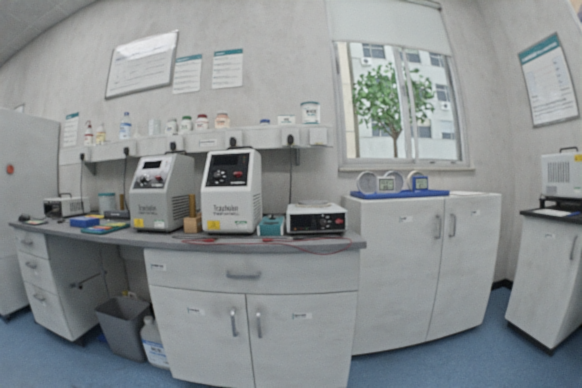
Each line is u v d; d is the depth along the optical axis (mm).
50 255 854
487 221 993
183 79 1494
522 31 979
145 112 1516
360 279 1030
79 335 917
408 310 1023
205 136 1235
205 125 1347
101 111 1534
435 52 1443
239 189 851
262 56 1473
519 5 890
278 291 780
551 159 799
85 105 1542
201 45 1489
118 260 1469
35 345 728
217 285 788
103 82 1530
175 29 1495
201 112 1498
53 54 1561
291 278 777
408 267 1019
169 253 794
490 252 994
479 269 999
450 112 1472
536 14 764
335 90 1502
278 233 864
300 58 1462
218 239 817
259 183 1083
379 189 1140
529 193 1230
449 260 1008
